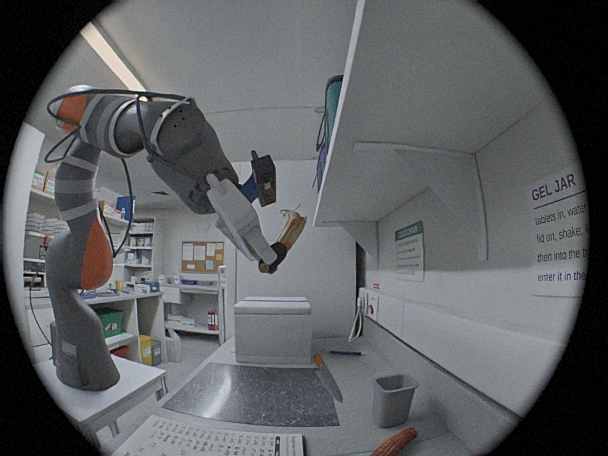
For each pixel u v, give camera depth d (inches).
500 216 12.10
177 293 156.28
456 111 10.06
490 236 13.19
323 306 47.37
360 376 26.52
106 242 23.54
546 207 7.91
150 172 111.17
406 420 15.10
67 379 16.13
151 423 13.07
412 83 8.74
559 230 7.00
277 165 51.08
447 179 14.44
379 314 32.40
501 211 11.98
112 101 15.84
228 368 28.90
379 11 5.34
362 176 20.58
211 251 182.42
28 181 36.13
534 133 8.10
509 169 10.83
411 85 8.88
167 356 111.44
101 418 14.26
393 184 22.23
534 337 6.83
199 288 156.31
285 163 51.09
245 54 45.80
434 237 21.49
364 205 30.35
